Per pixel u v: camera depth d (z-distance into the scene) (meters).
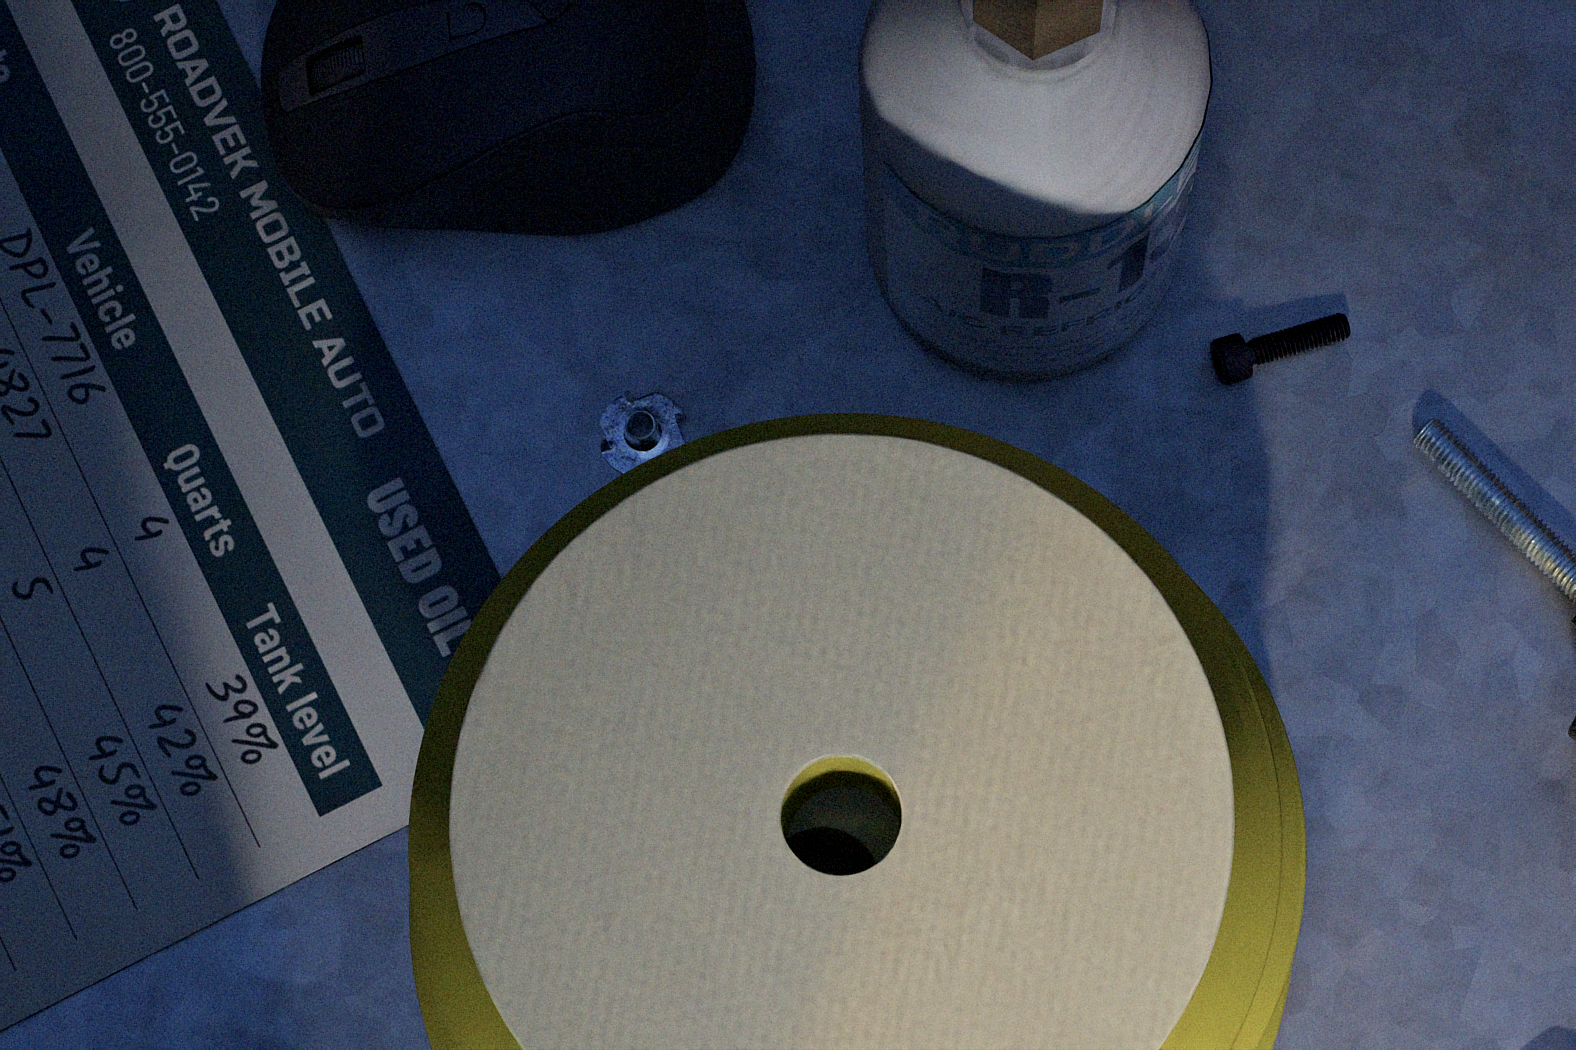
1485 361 0.794
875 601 0.633
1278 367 0.795
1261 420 0.794
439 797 0.640
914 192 0.700
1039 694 0.631
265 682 0.790
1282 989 0.710
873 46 0.692
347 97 0.777
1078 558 0.633
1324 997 0.780
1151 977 0.625
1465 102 0.801
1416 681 0.787
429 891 0.644
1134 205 0.697
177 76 0.806
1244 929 0.639
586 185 0.782
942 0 0.677
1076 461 0.794
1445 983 0.780
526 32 0.764
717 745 0.631
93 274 0.801
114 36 0.807
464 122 0.766
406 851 0.787
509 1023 0.626
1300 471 0.793
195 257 0.801
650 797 0.630
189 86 0.805
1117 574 0.633
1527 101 0.801
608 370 0.798
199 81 0.805
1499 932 0.781
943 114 0.682
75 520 0.795
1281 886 0.703
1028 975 0.626
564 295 0.800
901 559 0.634
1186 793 0.628
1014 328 0.754
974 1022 0.625
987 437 0.658
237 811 0.787
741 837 0.629
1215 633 0.650
